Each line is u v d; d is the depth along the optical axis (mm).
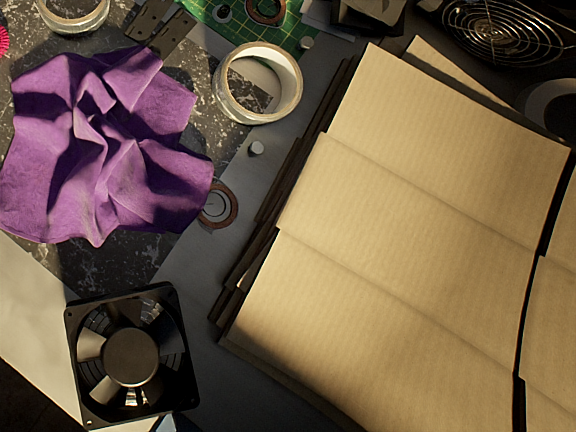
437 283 471
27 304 538
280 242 486
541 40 550
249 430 499
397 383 449
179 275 544
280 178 563
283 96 585
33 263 550
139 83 574
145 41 613
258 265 488
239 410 504
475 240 482
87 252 551
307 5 623
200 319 531
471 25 573
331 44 614
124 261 548
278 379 466
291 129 586
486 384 451
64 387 514
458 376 451
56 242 548
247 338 462
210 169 556
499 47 567
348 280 474
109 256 550
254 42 561
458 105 519
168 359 520
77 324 503
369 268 477
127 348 493
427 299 467
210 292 538
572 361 459
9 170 574
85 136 553
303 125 587
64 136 570
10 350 525
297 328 463
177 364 518
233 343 477
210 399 508
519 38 529
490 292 469
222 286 540
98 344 498
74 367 486
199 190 558
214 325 529
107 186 564
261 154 578
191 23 618
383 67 533
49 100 595
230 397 508
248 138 584
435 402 446
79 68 572
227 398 508
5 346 526
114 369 488
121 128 567
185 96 584
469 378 451
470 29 571
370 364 453
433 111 518
